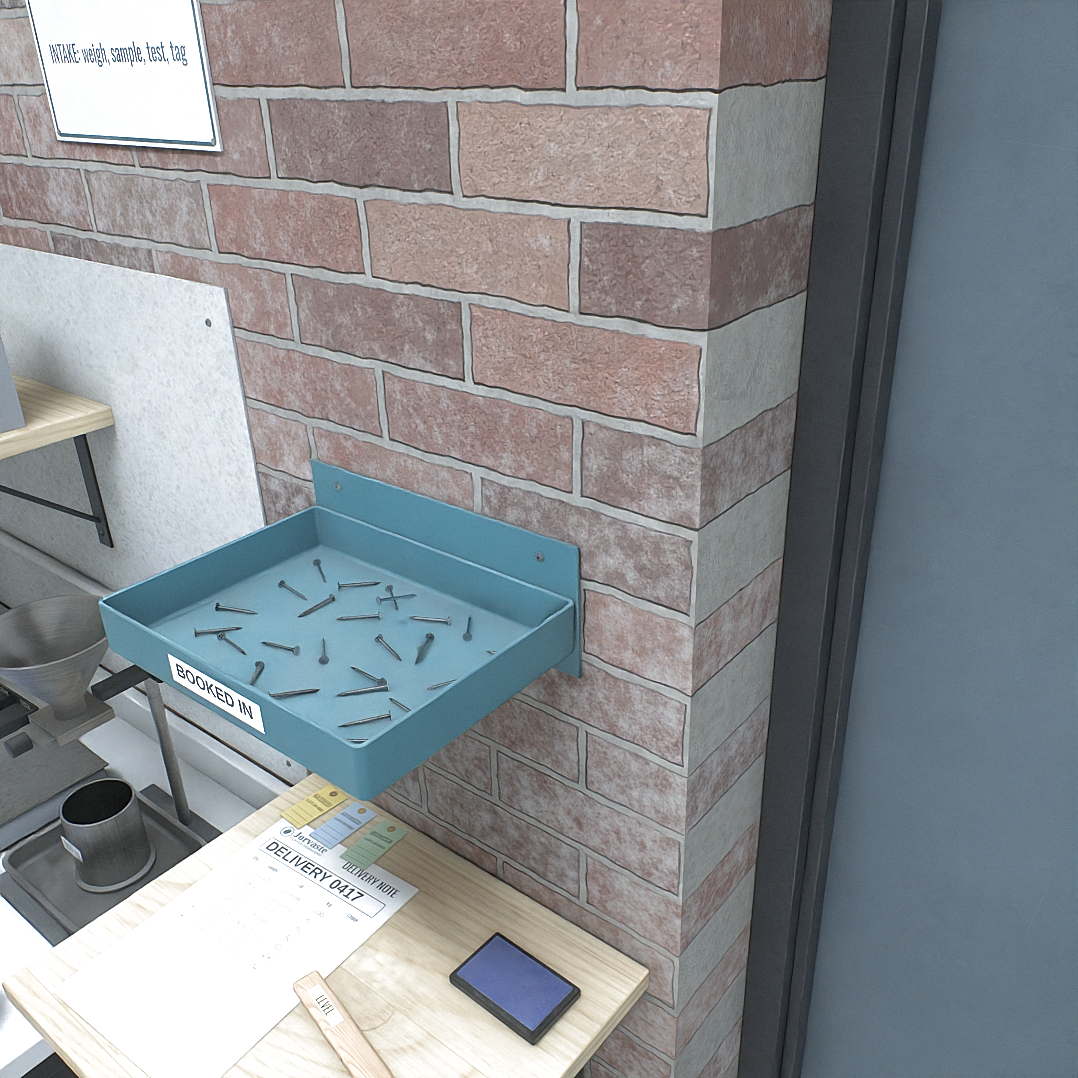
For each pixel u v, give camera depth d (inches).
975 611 33.25
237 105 35.11
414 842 44.83
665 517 29.87
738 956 42.84
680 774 33.57
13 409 45.99
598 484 31.06
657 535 30.33
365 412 36.97
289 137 34.05
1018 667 33.03
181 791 51.32
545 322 30.00
